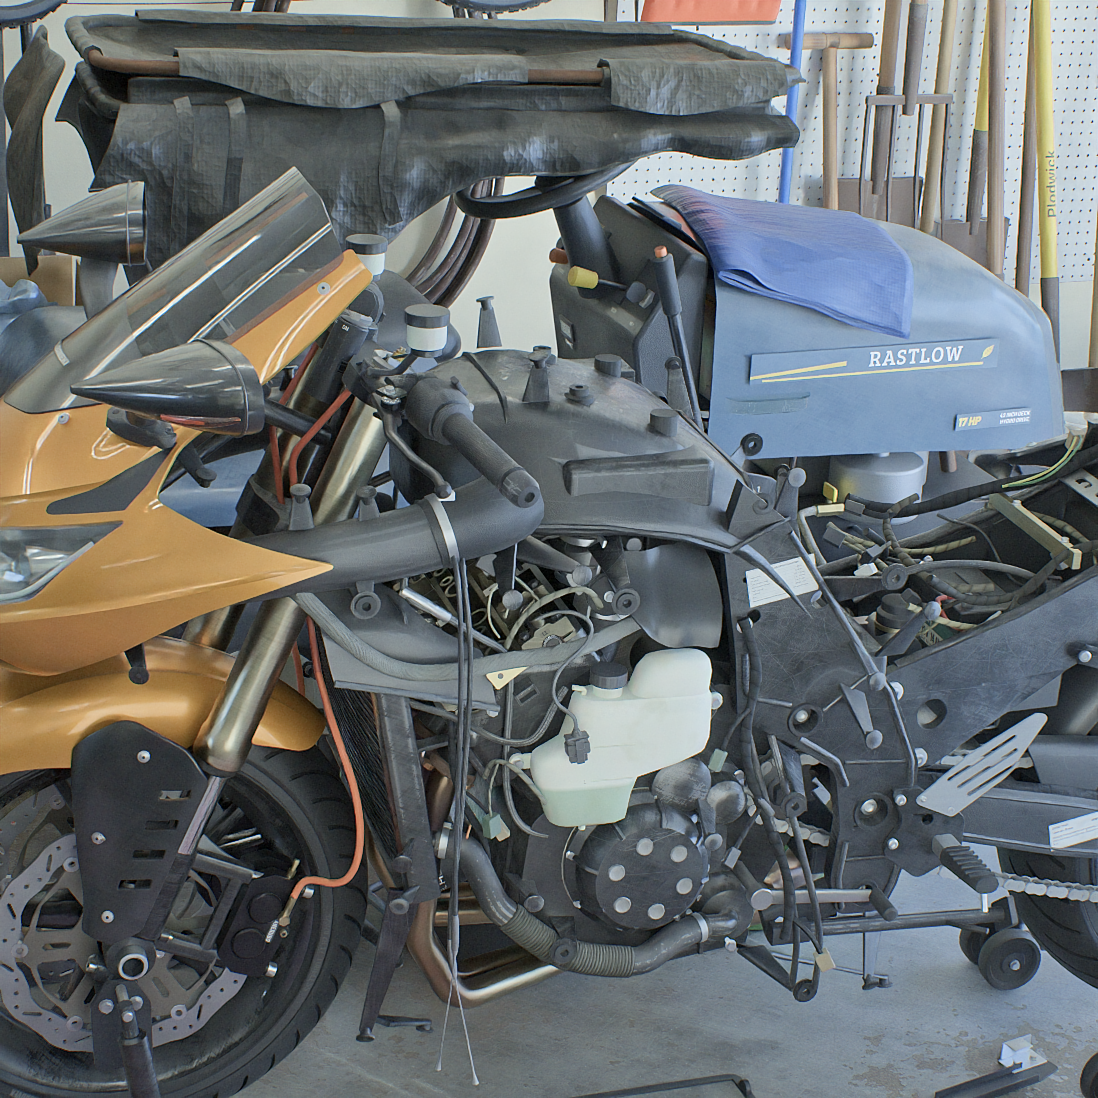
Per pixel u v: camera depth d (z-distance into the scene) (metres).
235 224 3.610
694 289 4.037
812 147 5.433
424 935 2.921
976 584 3.018
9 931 2.857
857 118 5.445
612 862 2.828
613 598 2.707
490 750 2.804
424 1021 3.040
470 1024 3.428
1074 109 5.622
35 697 2.773
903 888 3.848
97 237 2.932
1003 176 5.365
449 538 2.633
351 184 3.657
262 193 3.630
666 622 2.739
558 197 3.944
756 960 3.069
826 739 2.942
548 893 2.881
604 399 2.856
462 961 3.064
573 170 3.744
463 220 5.145
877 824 3.004
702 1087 3.314
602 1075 3.329
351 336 2.780
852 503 3.165
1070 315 5.843
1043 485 3.254
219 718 2.787
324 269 2.631
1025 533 3.272
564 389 2.843
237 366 2.380
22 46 4.693
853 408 4.186
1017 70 5.537
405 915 2.854
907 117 5.486
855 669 2.918
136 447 2.601
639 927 2.872
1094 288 5.494
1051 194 5.382
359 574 2.626
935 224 5.605
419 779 2.759
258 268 3.662
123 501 2.587
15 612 2.602
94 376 2.443
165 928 2.913
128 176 3.583
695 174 5.361
